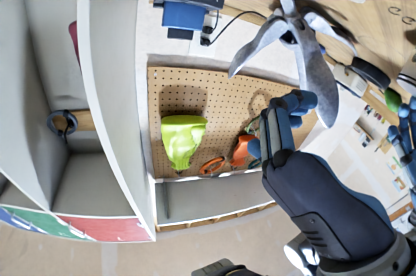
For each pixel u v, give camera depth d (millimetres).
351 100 825
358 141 1940
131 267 1292
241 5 285
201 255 1615
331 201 51
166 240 1681
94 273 1053
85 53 112
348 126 1115
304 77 250
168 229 1771
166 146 569
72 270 943
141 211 434
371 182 1611
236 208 808
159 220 674
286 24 151
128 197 325
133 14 258
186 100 518
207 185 895
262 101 607
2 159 145
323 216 52
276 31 166
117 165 241
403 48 57
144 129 580
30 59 208
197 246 1701
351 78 422
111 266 1213
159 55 403
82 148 531
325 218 52
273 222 2121
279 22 151
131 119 384
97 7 96
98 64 141
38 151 298
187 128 547
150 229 586
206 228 1918
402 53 65
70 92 364
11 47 128
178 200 783
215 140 702
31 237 921
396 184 1112
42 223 368
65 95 362
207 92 517
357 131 1857
